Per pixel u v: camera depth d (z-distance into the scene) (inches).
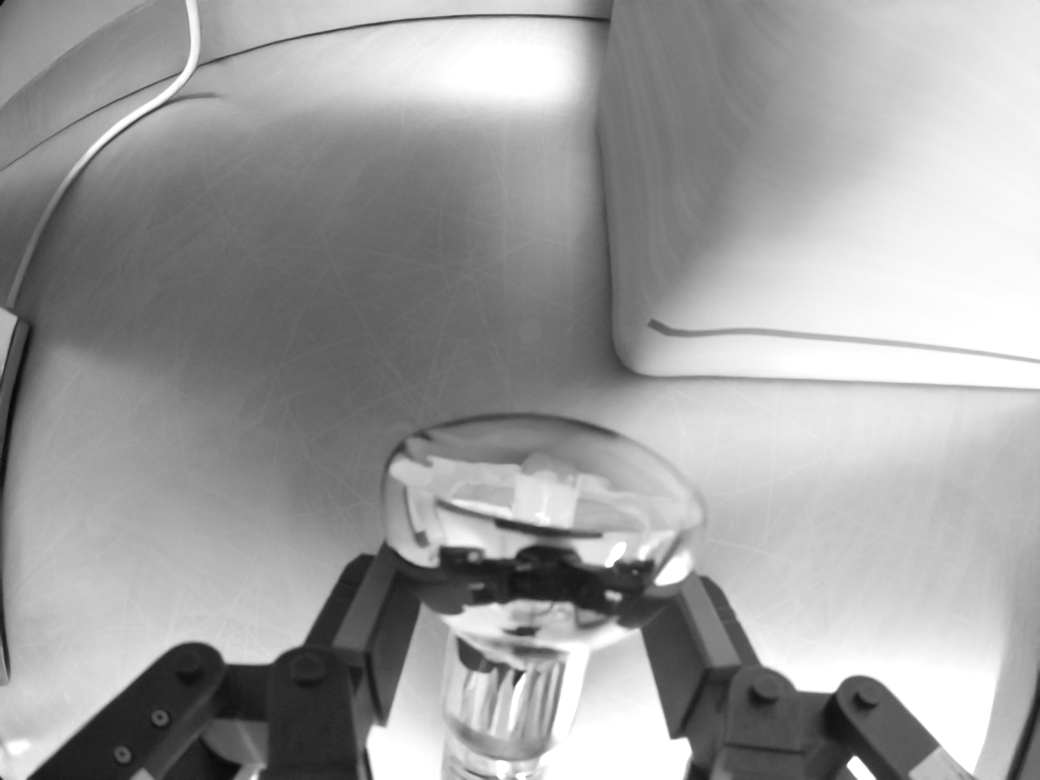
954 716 3.62
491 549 2.31
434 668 4.21
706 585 3.55
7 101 5.00
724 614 3.17
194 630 4.20
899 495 4.62
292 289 5.36
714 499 4.68
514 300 5.29
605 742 3.98
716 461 4.79
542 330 5.19
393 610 2.96
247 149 6.11
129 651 4.03
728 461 4.78
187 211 5.81
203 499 4.65
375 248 5.50
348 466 4.78
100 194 6.13
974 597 4.15
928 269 2.43
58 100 6.06
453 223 5.58
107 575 4.30
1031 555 4.21
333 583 4.44
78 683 3.74
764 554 4.50
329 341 5.17
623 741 3.97
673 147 2.75
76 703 3.61
